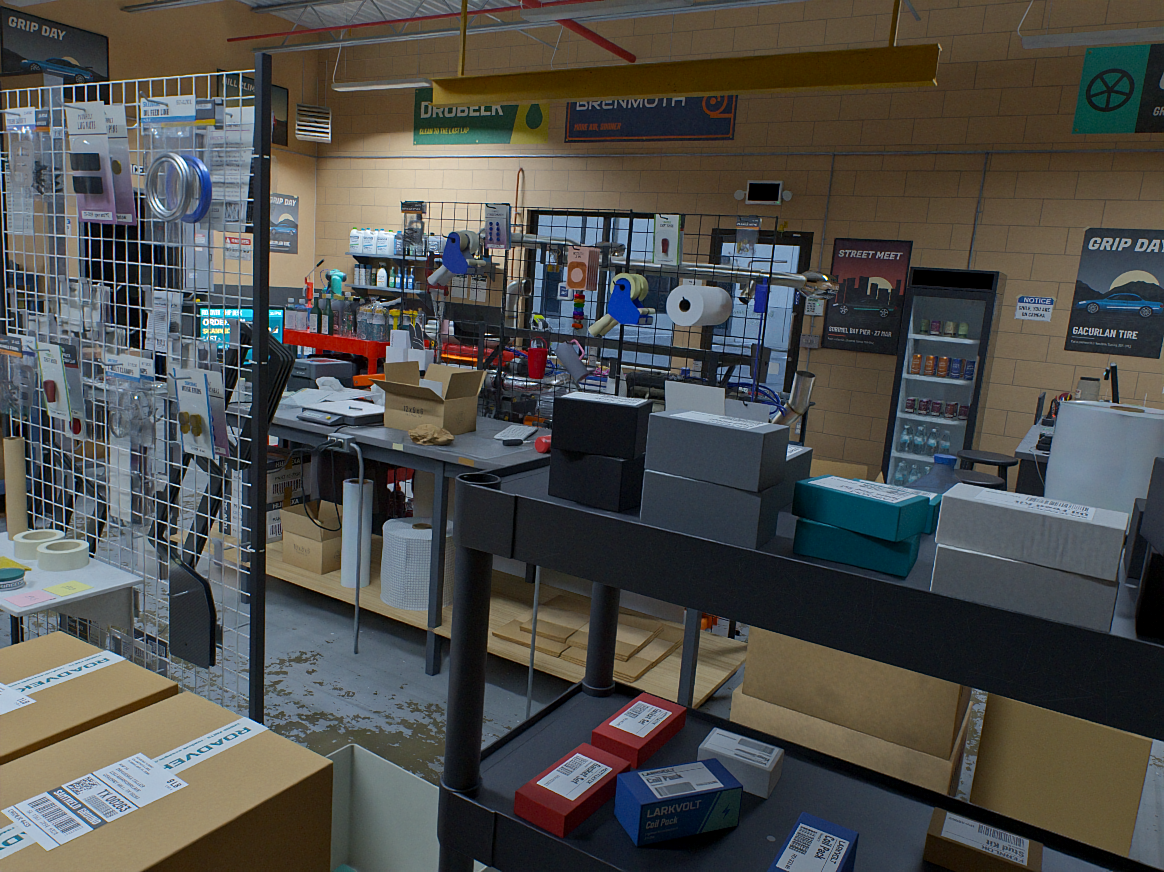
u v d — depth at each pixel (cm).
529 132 875.5
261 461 185.0
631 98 442.4
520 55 871.5
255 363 180.9
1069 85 632.0
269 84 172.0
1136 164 616.5
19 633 249.4
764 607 81.8
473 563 100.6
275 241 1004.8
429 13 902.7
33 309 468.3
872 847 103.1
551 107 859.7
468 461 307.8
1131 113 614.0
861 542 82.5
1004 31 649.5
